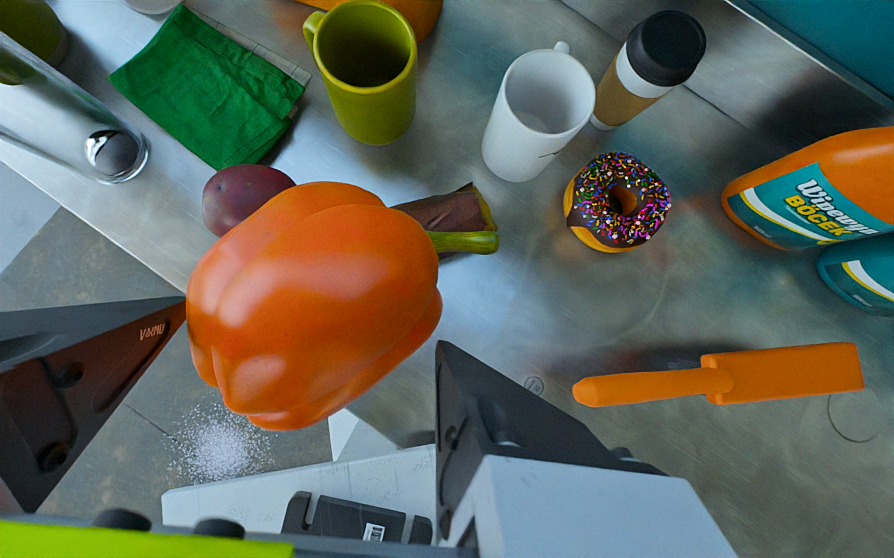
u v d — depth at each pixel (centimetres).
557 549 5.2
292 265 9.3
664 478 6.8
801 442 37.3
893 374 38.8
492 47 40.4
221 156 35.4
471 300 37.1
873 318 39.4
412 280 9.9
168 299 10.9
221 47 37.4
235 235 10.3
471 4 40.9
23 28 32.9
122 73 34.8
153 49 35.4
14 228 117.9
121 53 37.9
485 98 39.7
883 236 34.5
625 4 37.7
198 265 10.5
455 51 40.1
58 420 7.3
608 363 37.1
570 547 5.3
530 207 38.6
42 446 7.1
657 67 29.5
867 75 32.2
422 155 38.5
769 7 32.3
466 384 9.4
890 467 37.6
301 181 37.5
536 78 33.2
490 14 40.9
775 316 38.7
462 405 8.3
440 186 38.3
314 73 38.9
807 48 32.3
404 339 11.2
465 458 7.6
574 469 6.5
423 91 39.4
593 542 5.4
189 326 10.2
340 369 9.9
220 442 113.8
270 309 9.0
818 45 32.5
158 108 35.5
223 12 39.1
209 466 112.7
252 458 113.8
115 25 38.2
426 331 11.9
